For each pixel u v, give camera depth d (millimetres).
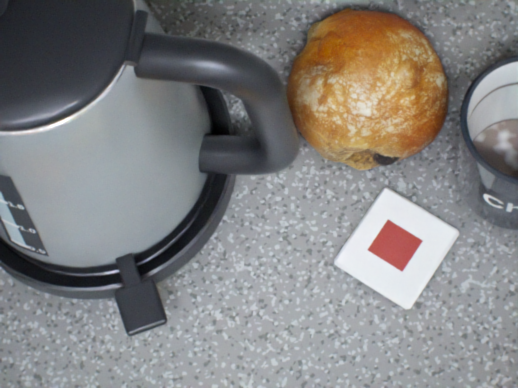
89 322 930
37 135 750
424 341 910
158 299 889
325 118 911
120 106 769
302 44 979
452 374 902
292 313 922
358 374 907
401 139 914
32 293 939
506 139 941
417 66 912
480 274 921
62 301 936
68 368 922
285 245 936
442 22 977
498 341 907
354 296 922
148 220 877
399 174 946
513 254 923
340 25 925
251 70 760
